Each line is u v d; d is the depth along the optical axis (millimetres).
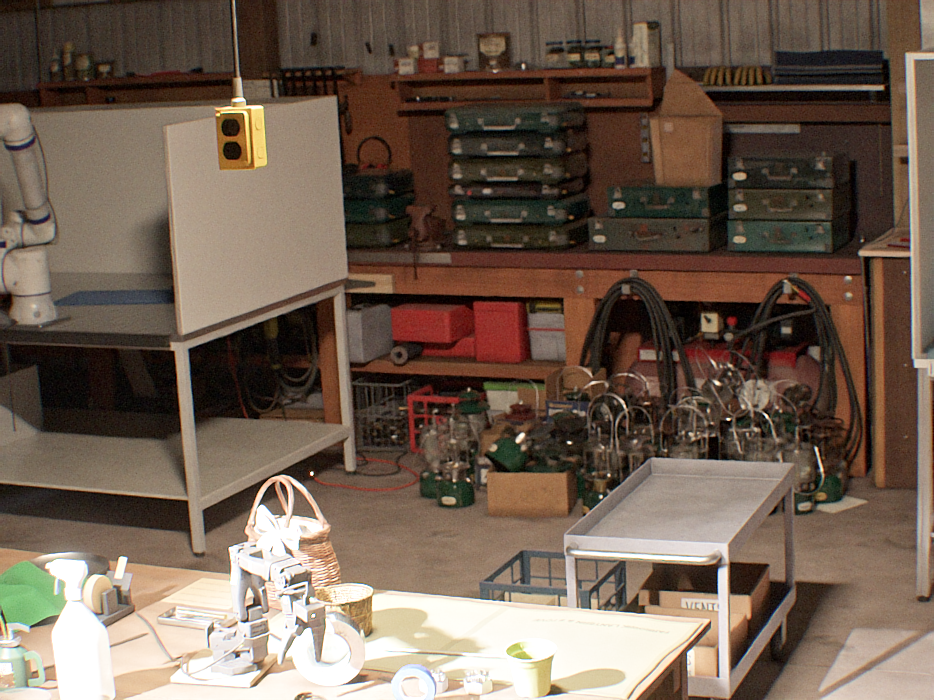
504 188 8324
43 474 7701
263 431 8273
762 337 7891
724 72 8221
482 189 8366
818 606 6319
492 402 8571
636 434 7405
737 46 8417
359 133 9214
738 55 8424
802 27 8275
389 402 8891
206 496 7271
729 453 7627
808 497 7390
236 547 3517
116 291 8149
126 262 8685
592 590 5844
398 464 8462
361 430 8820
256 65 9239
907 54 5937
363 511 7786
